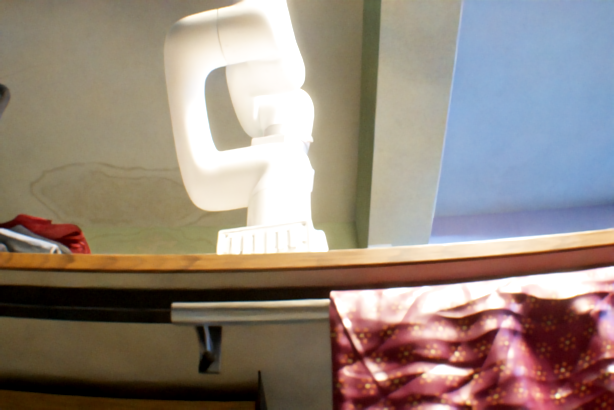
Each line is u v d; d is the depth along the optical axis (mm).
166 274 603
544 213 3867
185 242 3689
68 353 694
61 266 592
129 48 2995
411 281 630
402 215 3024
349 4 2931
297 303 511
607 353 437
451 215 3859
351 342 468
